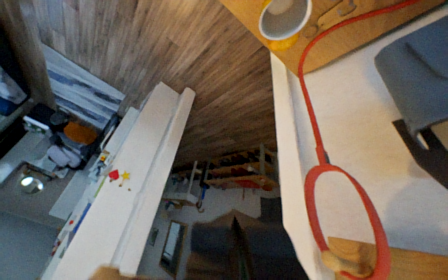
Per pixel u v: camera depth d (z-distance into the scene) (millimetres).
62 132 3727
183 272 2435
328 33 386
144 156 1381
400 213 233
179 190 3780
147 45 1503
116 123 2644
